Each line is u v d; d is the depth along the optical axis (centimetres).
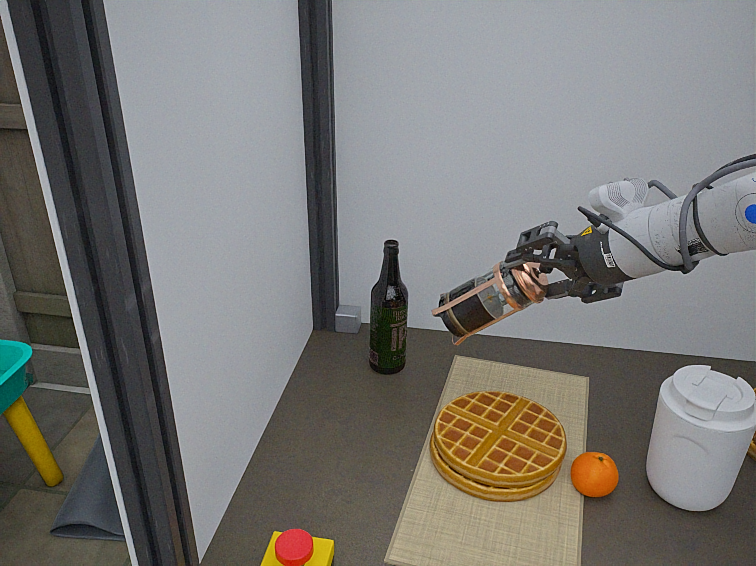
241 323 85.8
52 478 207.3
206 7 67.9
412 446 96.5
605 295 87.8
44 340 247.3
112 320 50.7
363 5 99.3
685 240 69.3
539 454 89.3
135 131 56.7
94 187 45.6
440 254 115.7
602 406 104.3
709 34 93.1
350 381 109.6
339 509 86.4
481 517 85.0
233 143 78.0
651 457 87.0
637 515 85.7
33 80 42.8
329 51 101.7
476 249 114.1
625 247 75.8
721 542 82.1
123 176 47.8
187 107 65.7
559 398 105.5
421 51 100.9
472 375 110.6
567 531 83.2
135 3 54.9
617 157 103.0
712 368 112.9
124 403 55.7
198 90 67.7
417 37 100.0
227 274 79.7
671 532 83.4
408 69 102.4
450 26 98.5
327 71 100.8
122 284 49.1
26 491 207.3
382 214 114.1
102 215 46.5
